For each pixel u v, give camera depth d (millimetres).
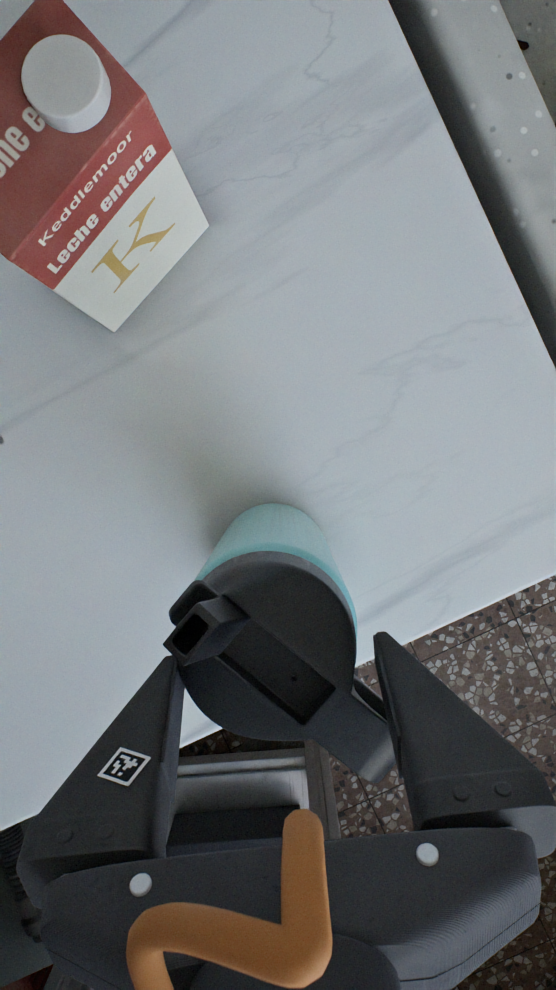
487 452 483
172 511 487
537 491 484
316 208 477
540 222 477
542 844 207
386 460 484
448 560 487
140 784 221
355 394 482
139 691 258
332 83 473
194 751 1391
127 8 472
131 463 486
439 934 171
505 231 507
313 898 84
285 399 483
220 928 88
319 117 474
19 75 292
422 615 489
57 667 492
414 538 486
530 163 475
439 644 1378
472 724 226
